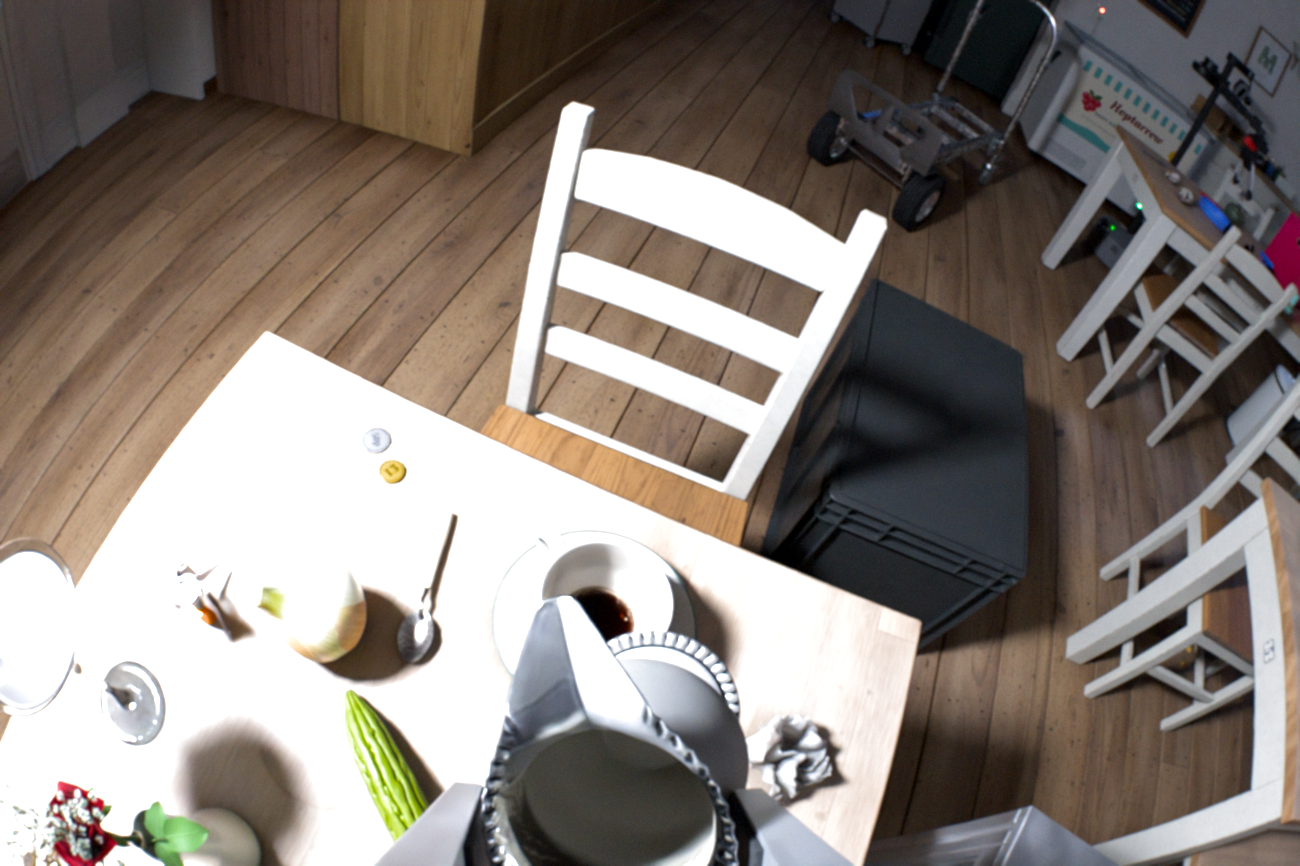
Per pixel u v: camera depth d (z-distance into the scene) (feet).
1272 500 2.858
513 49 6.486
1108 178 6.943
